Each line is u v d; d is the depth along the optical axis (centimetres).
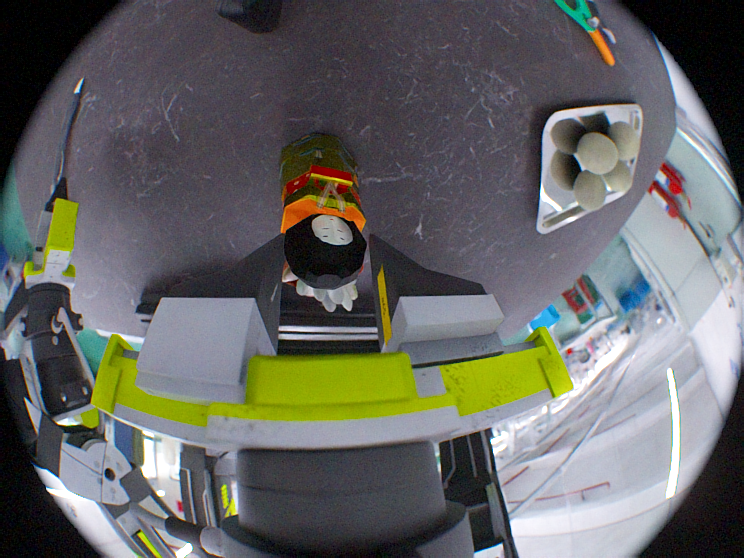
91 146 8.4
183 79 9.7
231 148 16.4
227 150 16.4
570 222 32.9
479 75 14.4
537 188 26.1
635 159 19.3
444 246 32.2
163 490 318.5
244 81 12.2
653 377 357.0
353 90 15.1
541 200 26.1
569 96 14.7
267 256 9.4
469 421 6.0
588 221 33.6
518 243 34.8
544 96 15.4
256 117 15.0
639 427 225.4
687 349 224.0
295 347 43.2
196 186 17.9
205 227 21.8
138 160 13.1
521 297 51.4
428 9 9.1
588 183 21.3
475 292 8.6
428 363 7.3
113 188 13.4
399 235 29.1
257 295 7.2
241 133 15.7
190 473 17.2
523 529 190.6
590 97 13.9
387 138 19.2
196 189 18.2
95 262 18.2
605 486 159.0
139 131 11.0
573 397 559.6
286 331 34.4
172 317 5.8
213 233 22.7
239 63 10.7
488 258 36.4
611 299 429.3
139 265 22.0
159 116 11.1
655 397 279.6
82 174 9.6
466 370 7.2
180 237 21.5
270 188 20.7
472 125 18.8
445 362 7.5
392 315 8.4
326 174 12.7
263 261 9.0
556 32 8.1
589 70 10.6
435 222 28.5
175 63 8.1
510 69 13.5
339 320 36.3
